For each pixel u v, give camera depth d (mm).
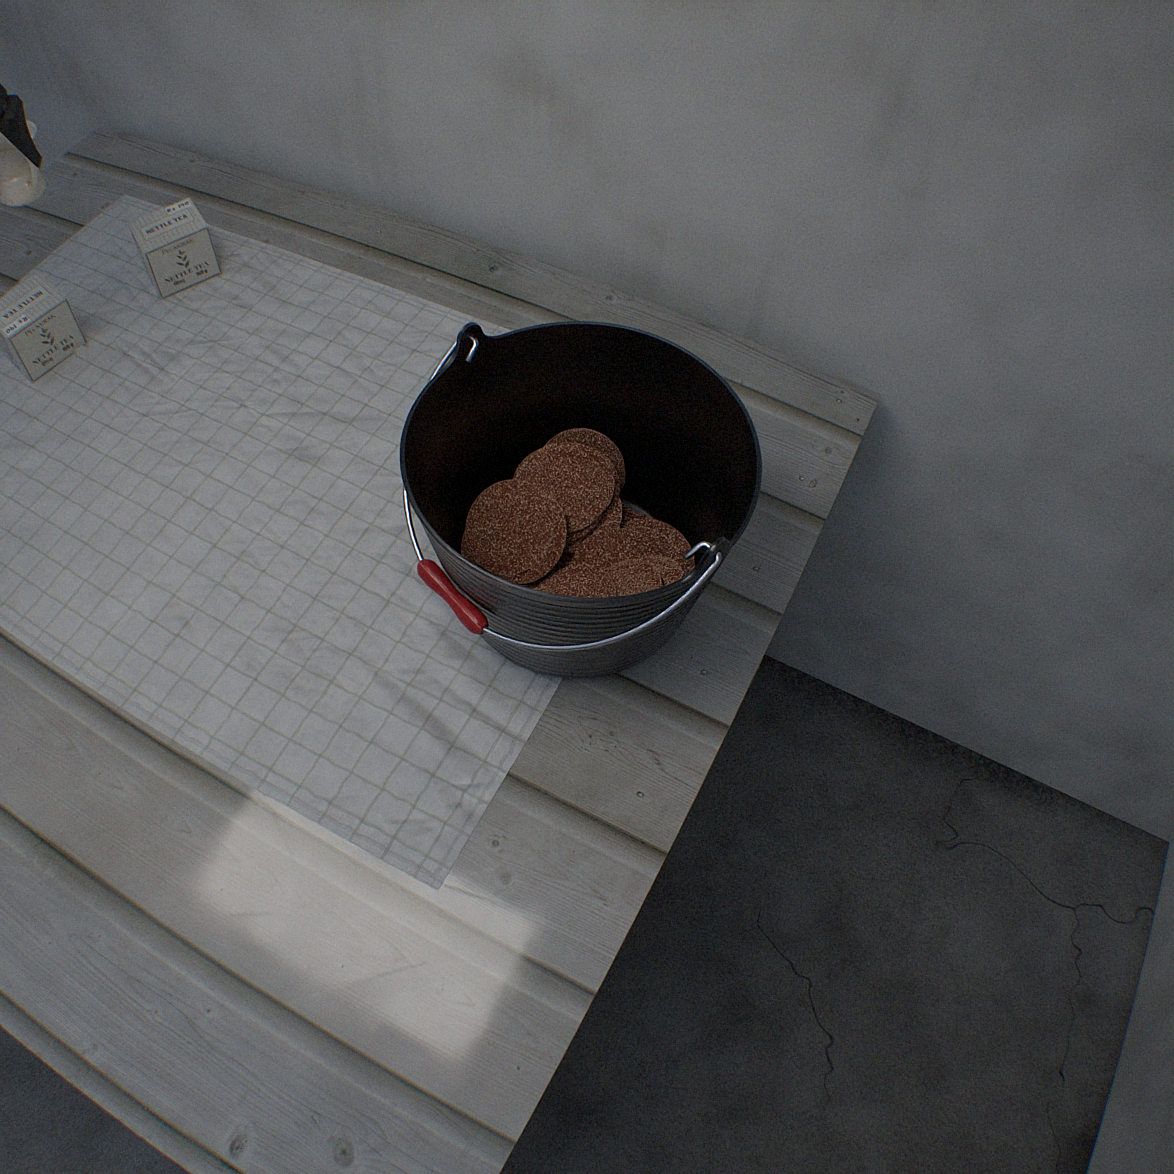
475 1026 807
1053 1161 1430
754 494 841
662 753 952
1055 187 911
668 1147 1453
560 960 842
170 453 1128
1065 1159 1430
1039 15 777
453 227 1405
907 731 1865
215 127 1451
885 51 888
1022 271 1013
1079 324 1025
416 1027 804
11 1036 1474
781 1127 1472
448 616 1023
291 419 1161
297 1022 800
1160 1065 1374
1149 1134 1298
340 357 1219
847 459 1160
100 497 1090
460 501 1019
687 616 1035
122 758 922
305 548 1062
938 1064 1527
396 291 1288
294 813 903
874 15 862
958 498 1347
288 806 906
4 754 915
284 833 892
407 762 935
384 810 909
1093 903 1680
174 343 1229
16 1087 1428
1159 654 1368
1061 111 842
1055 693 1574
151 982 808
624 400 1006
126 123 1539
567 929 857
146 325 1247
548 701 976
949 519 1389
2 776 902
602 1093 1498
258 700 963
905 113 935
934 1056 1534
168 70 1384
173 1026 789
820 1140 1460
